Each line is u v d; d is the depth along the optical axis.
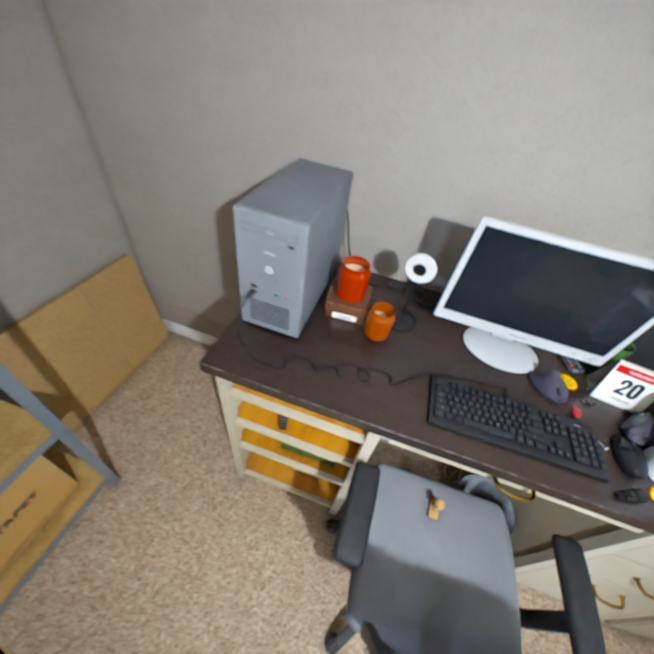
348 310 0.959
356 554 0.758
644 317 0.777
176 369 1.856
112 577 1.181
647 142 0.794
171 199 1.356
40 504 1.126
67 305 1.365
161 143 1.196
